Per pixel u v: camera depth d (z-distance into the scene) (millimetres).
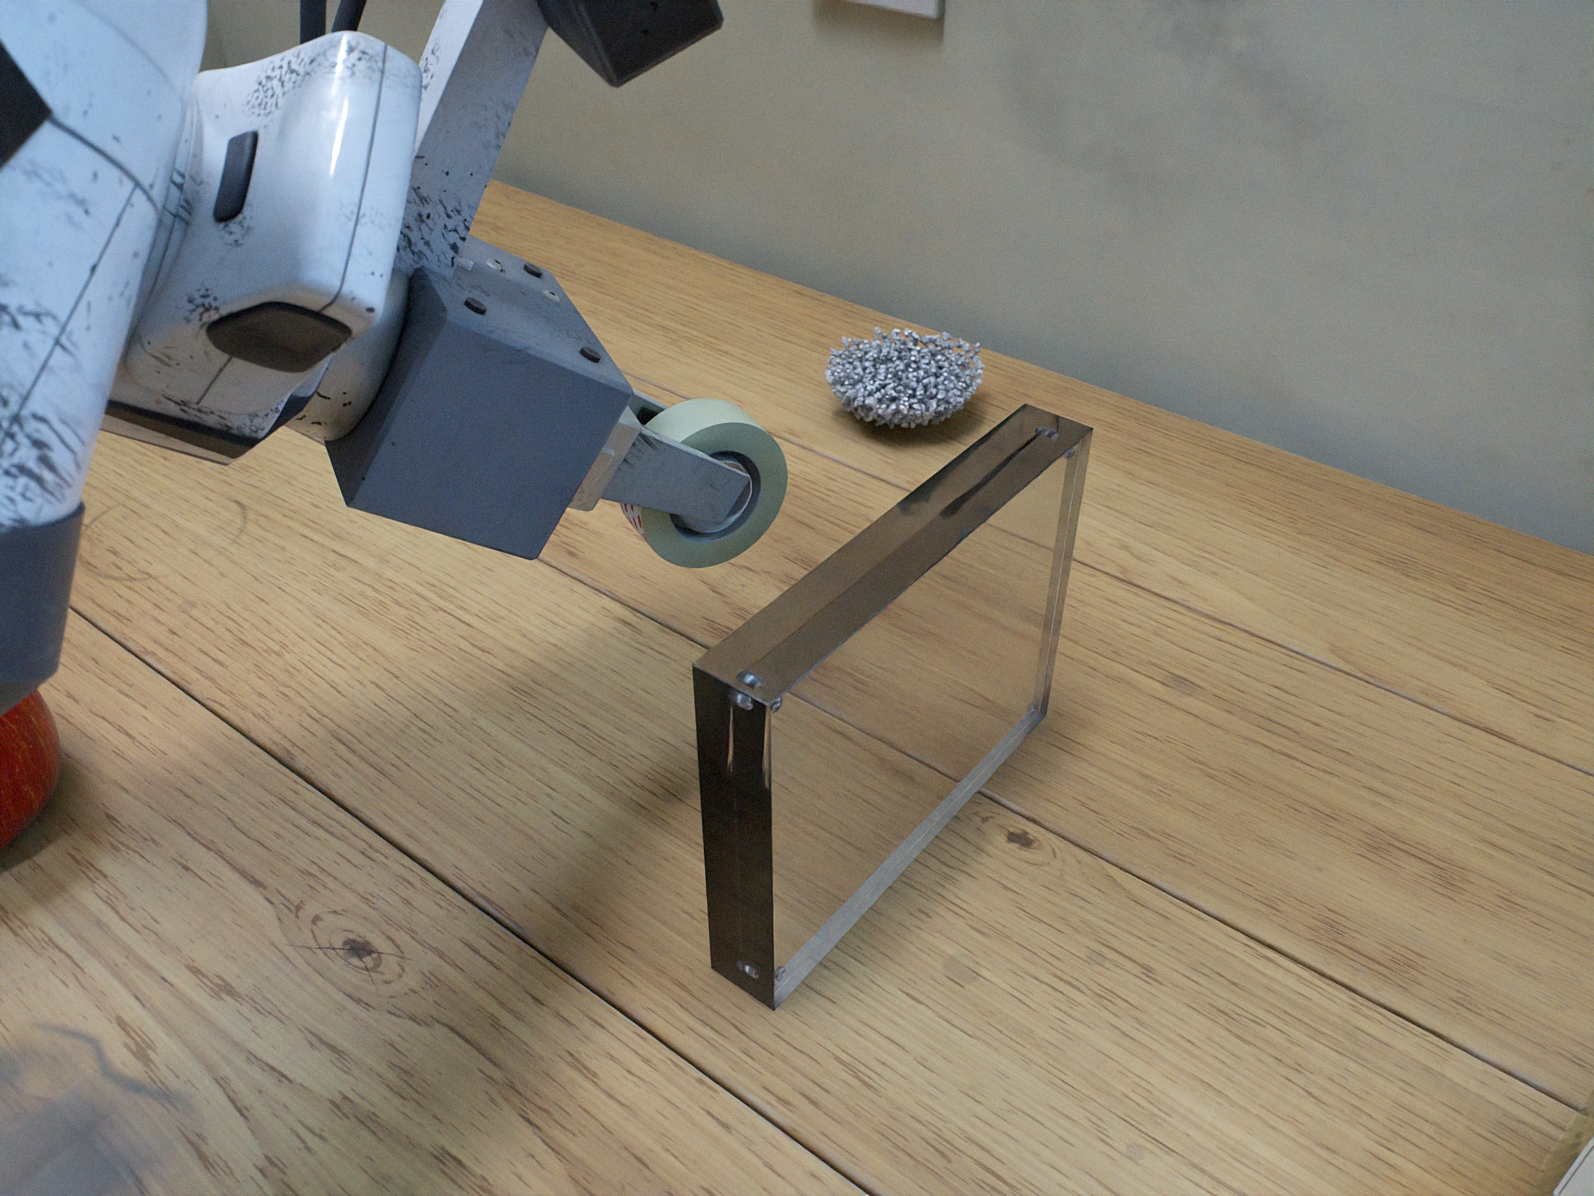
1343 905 433
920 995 406
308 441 654
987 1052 391
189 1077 384
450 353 338
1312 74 577
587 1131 371
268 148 288
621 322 755
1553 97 526
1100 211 672
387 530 596
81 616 553
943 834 456
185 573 571
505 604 555
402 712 503
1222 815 464
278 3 1013
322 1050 391
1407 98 559
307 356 301
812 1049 391
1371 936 423
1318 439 661
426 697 510
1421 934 424
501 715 502
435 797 469
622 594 560
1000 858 448
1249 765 483
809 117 756
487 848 451
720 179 822
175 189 297
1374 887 439
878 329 687
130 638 537
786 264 823
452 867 445
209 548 585
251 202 286
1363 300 612
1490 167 552
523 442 363
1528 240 557
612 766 481
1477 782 476
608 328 749
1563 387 577
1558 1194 336
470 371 343
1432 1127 372
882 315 762
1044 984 409
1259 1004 404
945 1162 364
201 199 297
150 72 222
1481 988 408
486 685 515
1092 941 422
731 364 716
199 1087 381
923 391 650
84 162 211
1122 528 598
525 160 926
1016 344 745
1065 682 517
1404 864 447
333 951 418
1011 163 690
